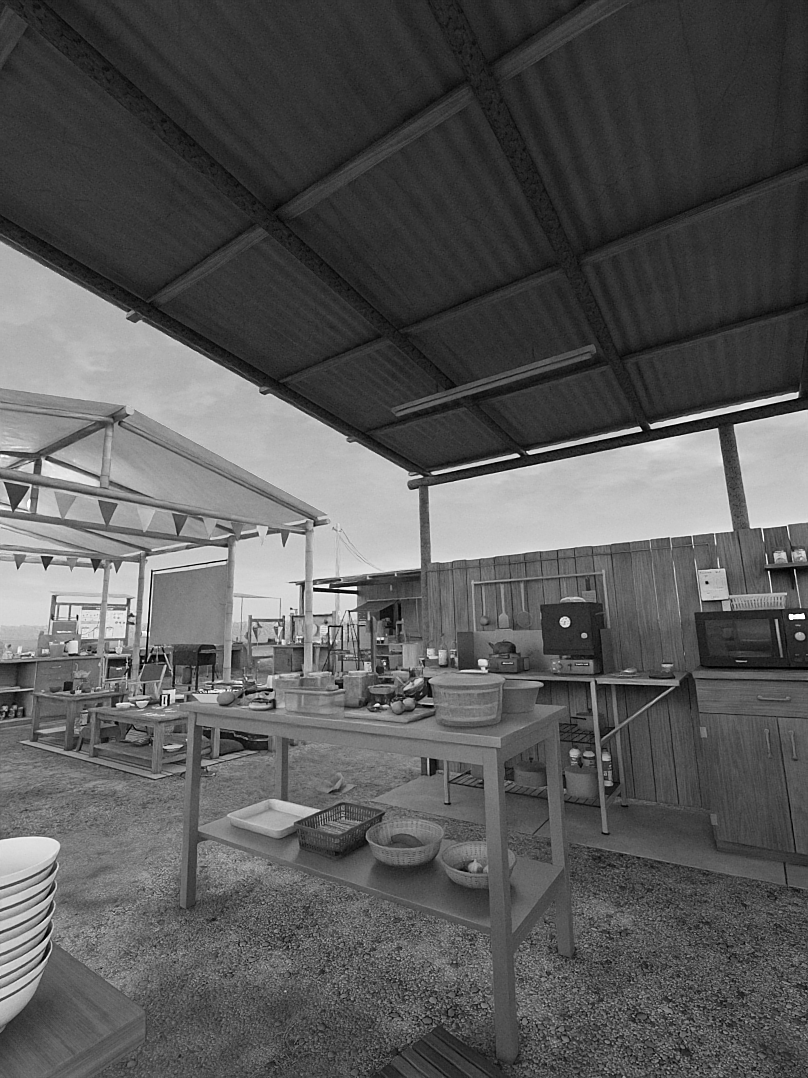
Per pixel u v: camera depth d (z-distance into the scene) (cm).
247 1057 135.8
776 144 171.4
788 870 228.3
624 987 158.8
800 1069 126.4
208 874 241.9
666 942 180.7
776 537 299.7
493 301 245.5
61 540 756.9
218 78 155.4
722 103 160.1
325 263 219.5
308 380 324.6
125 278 239.9
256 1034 143.8
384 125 169.5
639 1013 147.7
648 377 313.0
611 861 244.8
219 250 220.2
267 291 247.4
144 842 280.7
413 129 166.3
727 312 254.1
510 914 140.8
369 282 239.5
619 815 302.1
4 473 337.1
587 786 292.6
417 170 185.3
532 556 383.4
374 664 679.0
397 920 200.1
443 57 149.9
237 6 138.7
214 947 184.9
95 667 737.3
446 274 234.3
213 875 240.8
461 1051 133.9
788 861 235.7
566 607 314.5
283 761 263.9
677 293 243.2
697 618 275.3
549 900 165.0
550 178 187.3
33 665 682.2
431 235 212.1
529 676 311.8
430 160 180.5
